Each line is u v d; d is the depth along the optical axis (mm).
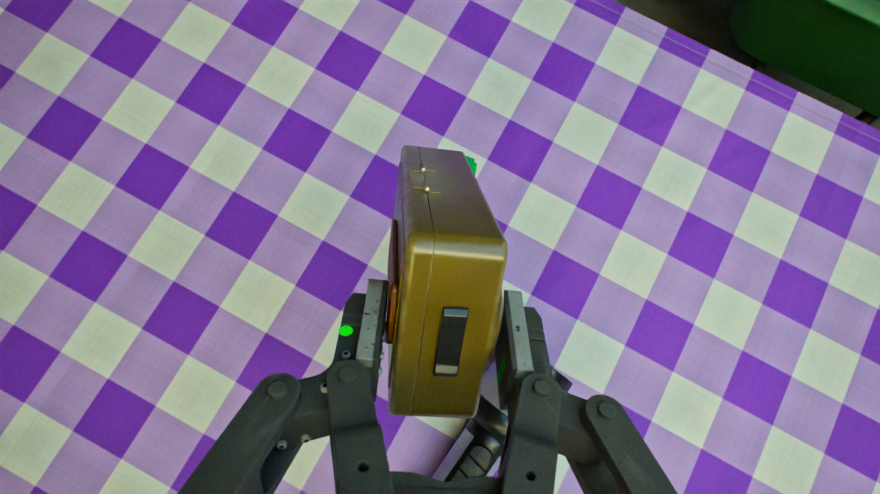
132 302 378
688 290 395
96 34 418
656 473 140
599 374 381
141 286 381
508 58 427
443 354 171
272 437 136
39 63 411
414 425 369
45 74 410
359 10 431
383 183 403
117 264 383
